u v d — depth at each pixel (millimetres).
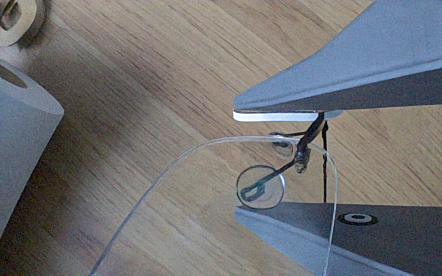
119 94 235
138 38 236
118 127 235
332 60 51
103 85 235
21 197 233
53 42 234
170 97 236
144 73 235
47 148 234
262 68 237
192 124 236
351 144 238
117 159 235
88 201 234
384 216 66
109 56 235
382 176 238
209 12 237
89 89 235
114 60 235
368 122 238
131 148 235
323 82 53
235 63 237
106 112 235
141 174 235
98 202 234
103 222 234
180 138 236
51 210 233
